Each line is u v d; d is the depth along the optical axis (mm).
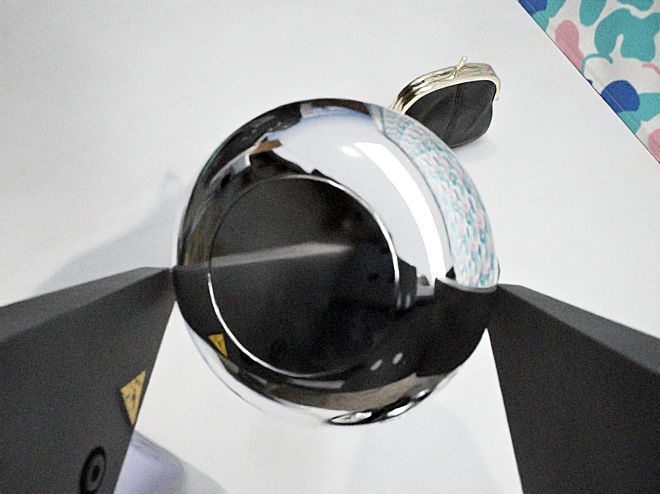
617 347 62
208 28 457
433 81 334
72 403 70
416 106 344
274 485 277
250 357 94
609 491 60
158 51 436
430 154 85
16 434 58
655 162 426
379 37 473
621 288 361
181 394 296
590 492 65
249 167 90
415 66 458
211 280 95
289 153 88
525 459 86
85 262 332
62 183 361
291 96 425
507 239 373
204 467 278
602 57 448
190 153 385
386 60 458
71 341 69
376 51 463
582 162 418
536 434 82
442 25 491
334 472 283
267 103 418
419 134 87
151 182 368
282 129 90
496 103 444
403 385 87
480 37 487
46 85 405
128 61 427
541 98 452
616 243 380
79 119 391
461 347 87
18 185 356
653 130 423
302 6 485
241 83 427
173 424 288
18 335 57
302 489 277
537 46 489
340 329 87
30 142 376
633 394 57
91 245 339
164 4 468
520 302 92
